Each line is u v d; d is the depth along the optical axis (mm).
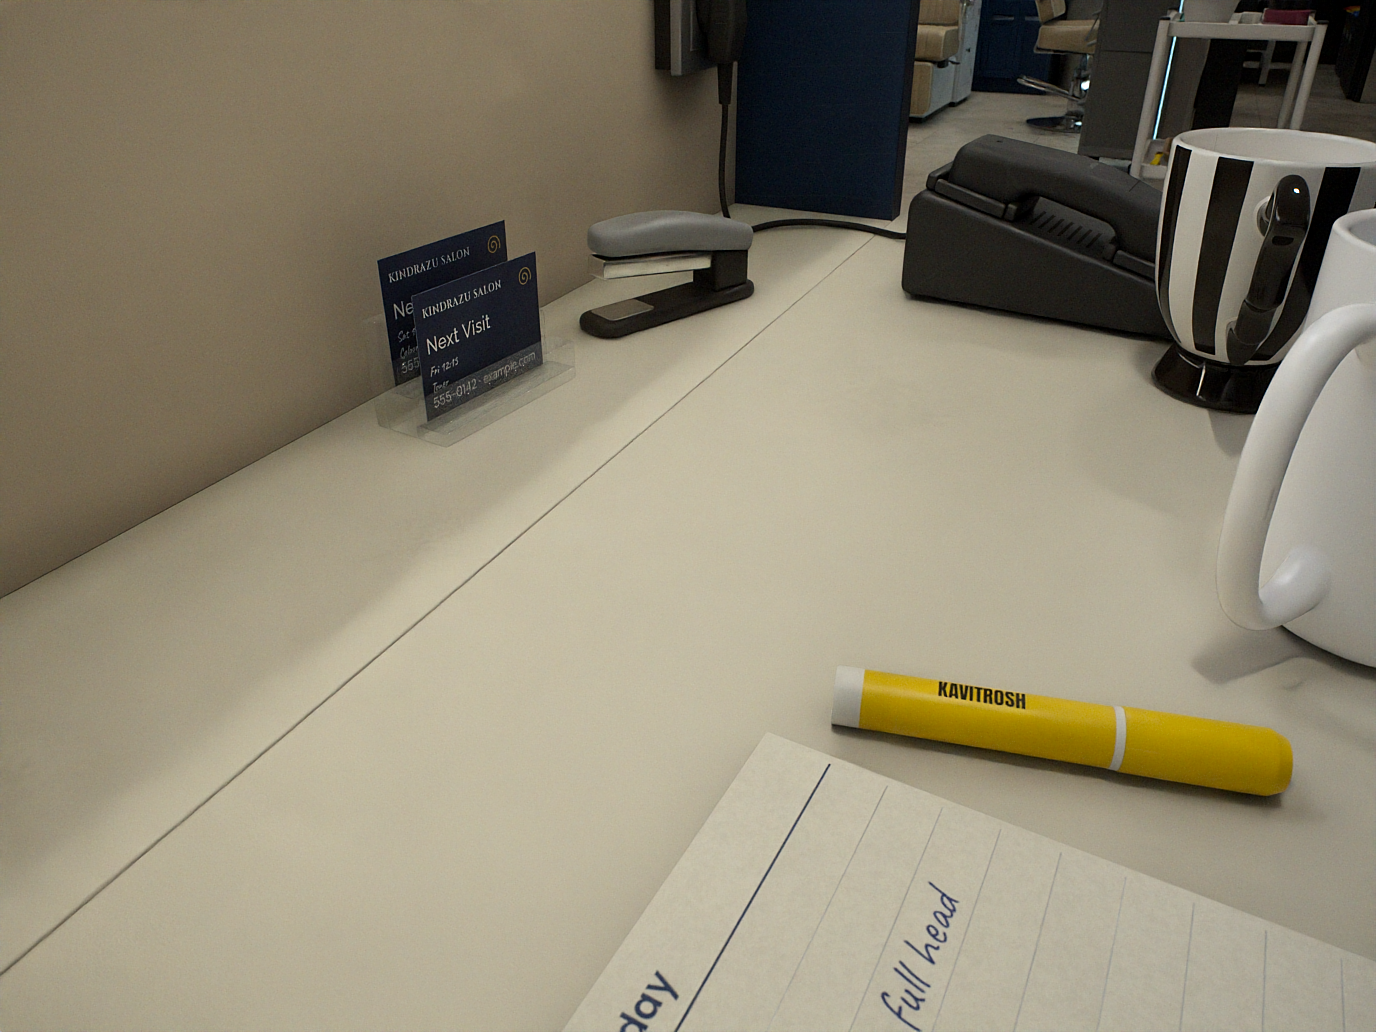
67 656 320
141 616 339
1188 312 472
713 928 221
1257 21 2455
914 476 426
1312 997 206
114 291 364
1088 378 520
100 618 338
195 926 232
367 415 481
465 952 226
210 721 293
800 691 305
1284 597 306
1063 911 225
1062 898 228
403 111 480
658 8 674
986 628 332
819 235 771
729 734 288
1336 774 274
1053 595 349
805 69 792
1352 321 260
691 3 675
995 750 282
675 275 680
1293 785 270
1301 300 444
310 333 454
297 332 447
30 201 331
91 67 341
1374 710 297
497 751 282
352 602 346
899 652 321
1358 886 242
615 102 654
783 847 241
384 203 480
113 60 347
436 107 500
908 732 281
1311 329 265
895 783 259
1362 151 461
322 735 288
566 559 369
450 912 236
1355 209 424
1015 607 343
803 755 268
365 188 467
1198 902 227
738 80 820
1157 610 341
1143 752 264
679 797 267
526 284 496
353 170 458
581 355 550
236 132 398
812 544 378
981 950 216
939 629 332
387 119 471
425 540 381
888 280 669
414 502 407
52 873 245
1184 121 4896
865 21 758
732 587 353
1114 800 266
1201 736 263
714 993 207
